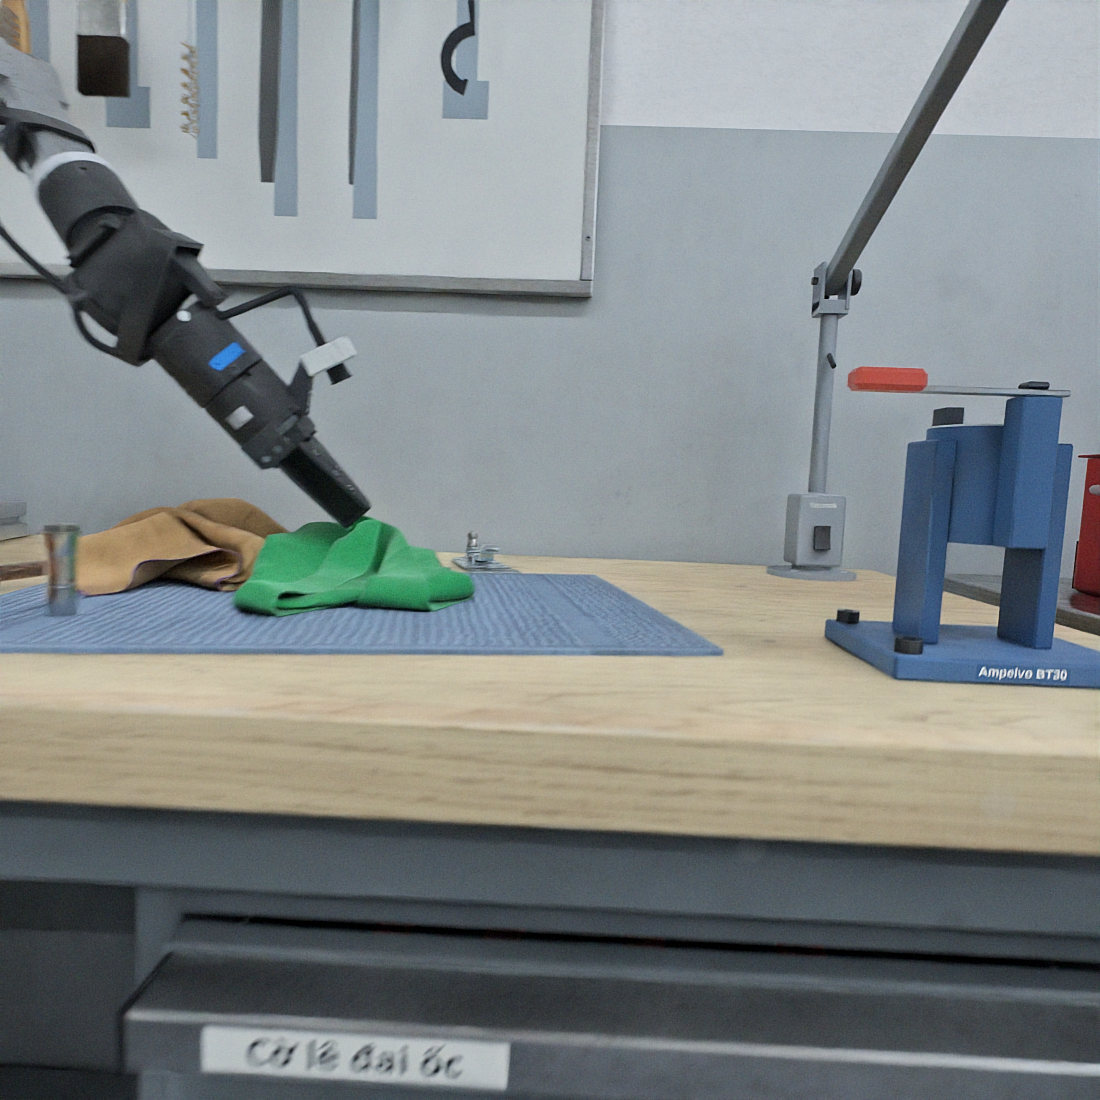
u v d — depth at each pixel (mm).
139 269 495
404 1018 287
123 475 908
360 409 892
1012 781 272
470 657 374
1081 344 862
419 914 334
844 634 426
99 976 971
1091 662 362
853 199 854
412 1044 282
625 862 312
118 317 507
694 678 350
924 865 308
